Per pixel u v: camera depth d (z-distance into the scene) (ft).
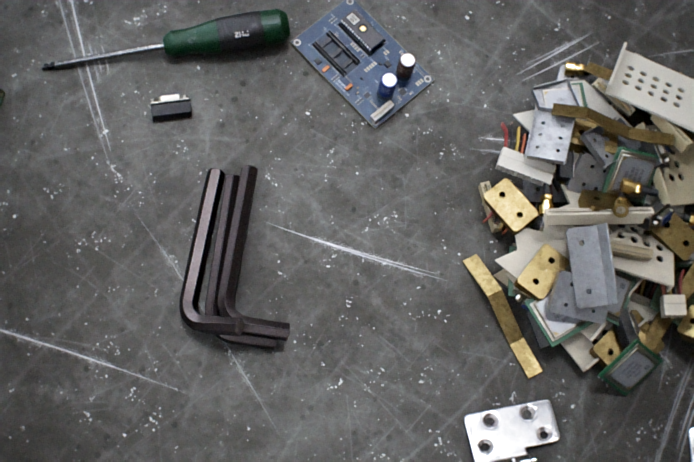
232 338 3.157
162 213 3.273
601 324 3.208
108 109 3.343
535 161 3.255
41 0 3.419
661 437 3.218
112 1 3.436
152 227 3.260
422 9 3.512
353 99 3.403
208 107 3.370
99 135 3.319
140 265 3.228
